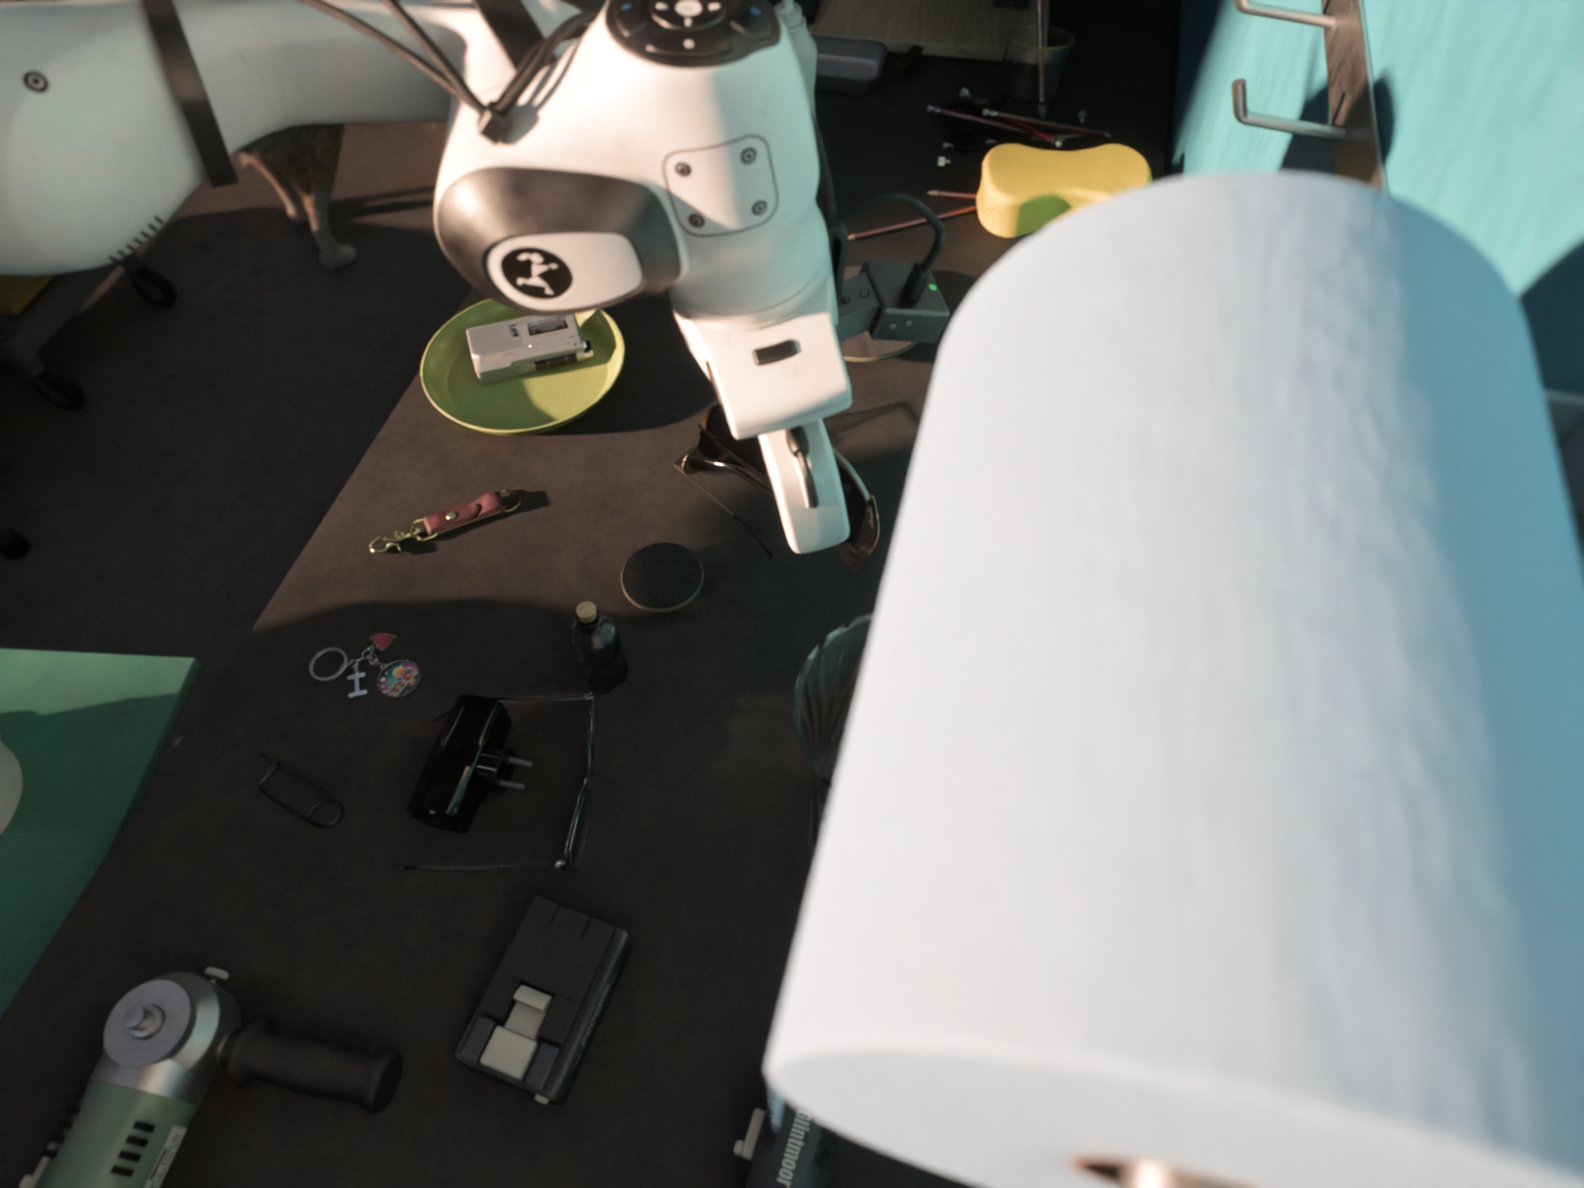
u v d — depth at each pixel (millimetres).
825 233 517
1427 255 244
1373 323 225
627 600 917
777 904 761
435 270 2581
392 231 2671
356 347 2422
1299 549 190
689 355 1096
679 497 984
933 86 1392
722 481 995
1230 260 240
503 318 1114
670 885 770
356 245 2639
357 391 2339
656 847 787
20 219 431
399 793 814
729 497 984
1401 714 171
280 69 498
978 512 233
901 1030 168
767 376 512
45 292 2282
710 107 415
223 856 785
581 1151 670
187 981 673
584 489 991
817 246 508
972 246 1197
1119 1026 149
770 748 834
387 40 438
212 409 2310
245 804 809
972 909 172
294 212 2654
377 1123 681
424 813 787
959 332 302
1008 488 230
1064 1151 204
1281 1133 150
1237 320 228
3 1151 673
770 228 469
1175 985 150
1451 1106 137
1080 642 192
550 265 463
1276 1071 140
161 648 1952
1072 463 221
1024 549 215
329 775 823
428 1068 699
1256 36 930
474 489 992
